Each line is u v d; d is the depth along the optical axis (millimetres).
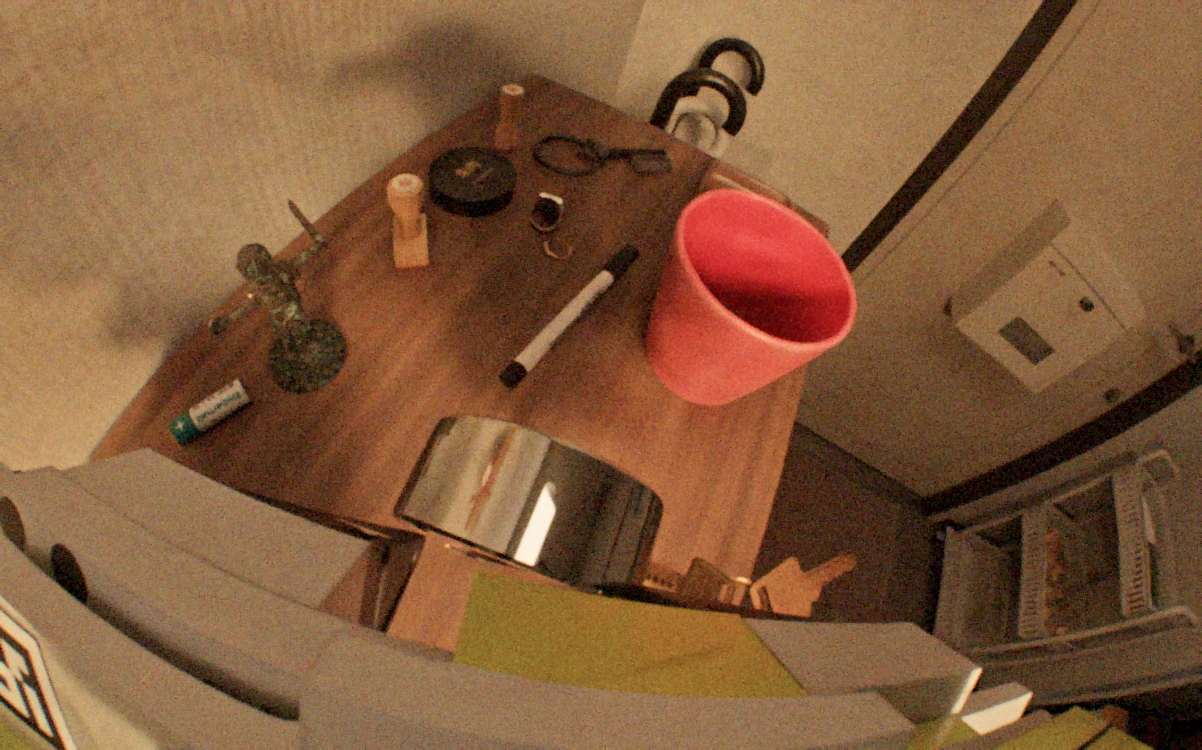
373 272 273
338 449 214
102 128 115
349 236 283
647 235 348
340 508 200
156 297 191
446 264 289
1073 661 662
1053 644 676
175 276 199
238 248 239
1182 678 335
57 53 75
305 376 222
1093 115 409
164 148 154
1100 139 424
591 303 291
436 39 300
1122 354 615
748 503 253
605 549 96
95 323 154
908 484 1293
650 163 385
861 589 1091
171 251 189
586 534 95
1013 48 402
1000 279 650
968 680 50
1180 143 312
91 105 104
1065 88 416
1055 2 314
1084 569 779
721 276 293
